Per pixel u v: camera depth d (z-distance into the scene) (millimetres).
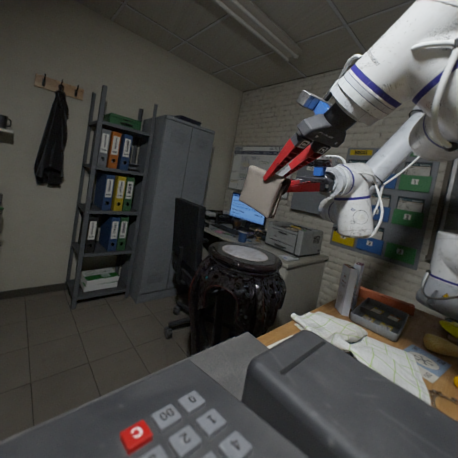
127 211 2196
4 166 1861
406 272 1833
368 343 578
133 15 2063
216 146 3209
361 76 363
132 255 2267
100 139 1968
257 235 2358
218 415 193
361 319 654
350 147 2225
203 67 2814
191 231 1695
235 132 3397
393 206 1922
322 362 234
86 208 1947
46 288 2159
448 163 1712
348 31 1819
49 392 1271
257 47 2230
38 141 1974
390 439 167
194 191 2438
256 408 210
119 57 2276
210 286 1145
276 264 1196
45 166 1870
